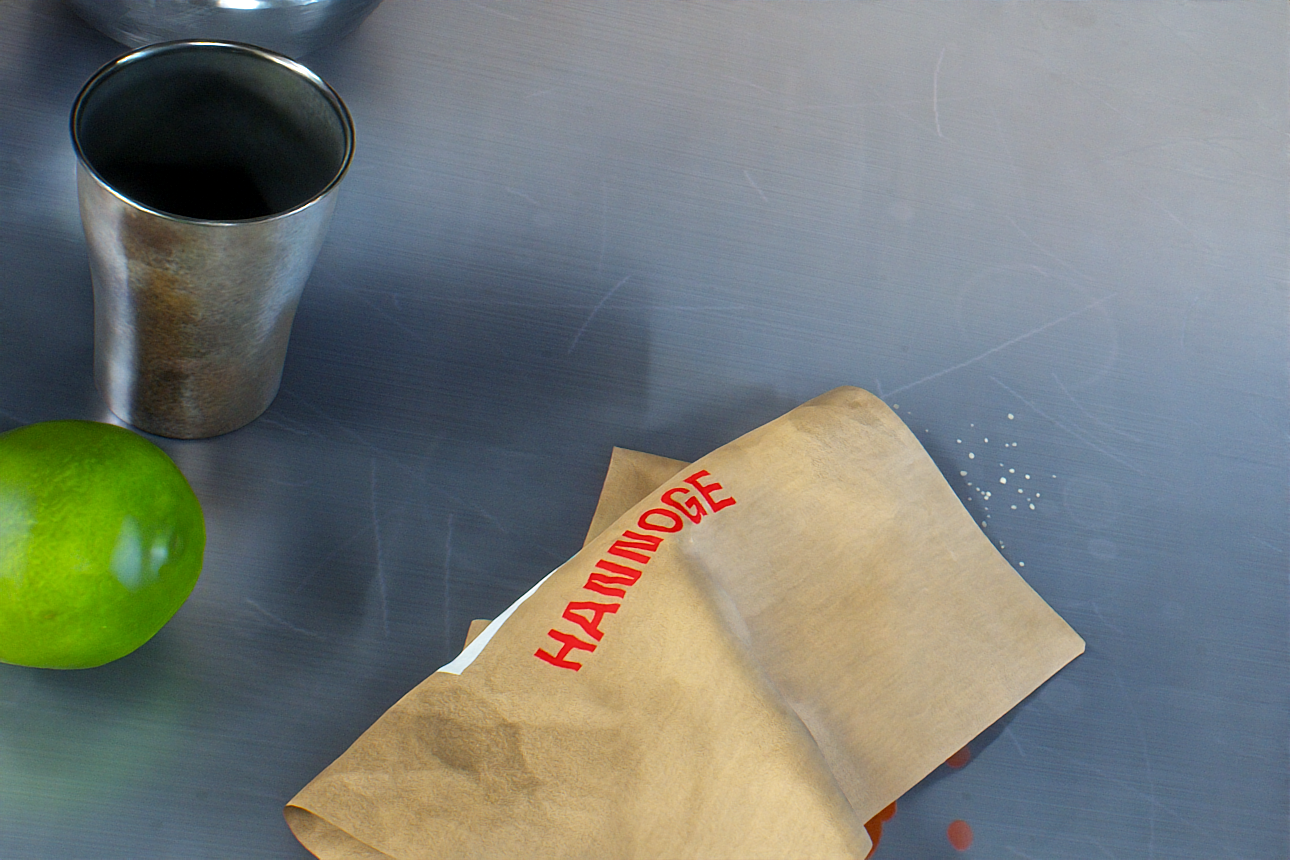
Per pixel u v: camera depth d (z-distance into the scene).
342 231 0.857
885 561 0.803
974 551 0.833
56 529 0.658
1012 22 1.071
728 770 0.703
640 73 0.967
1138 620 0.849
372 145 0.891
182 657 0.717
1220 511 0.899
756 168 0.950
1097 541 0.869
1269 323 0.984
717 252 0.910
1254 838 0.798
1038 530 0.863
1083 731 0.806
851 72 1.010
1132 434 0.913
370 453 0.792
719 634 0.731
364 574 0.758
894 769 0.763
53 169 0.834
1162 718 0.821
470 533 0.783
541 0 0.979
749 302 0.897
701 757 0.705
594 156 0.925
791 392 0.872
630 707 0.718
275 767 0.702
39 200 0.822
